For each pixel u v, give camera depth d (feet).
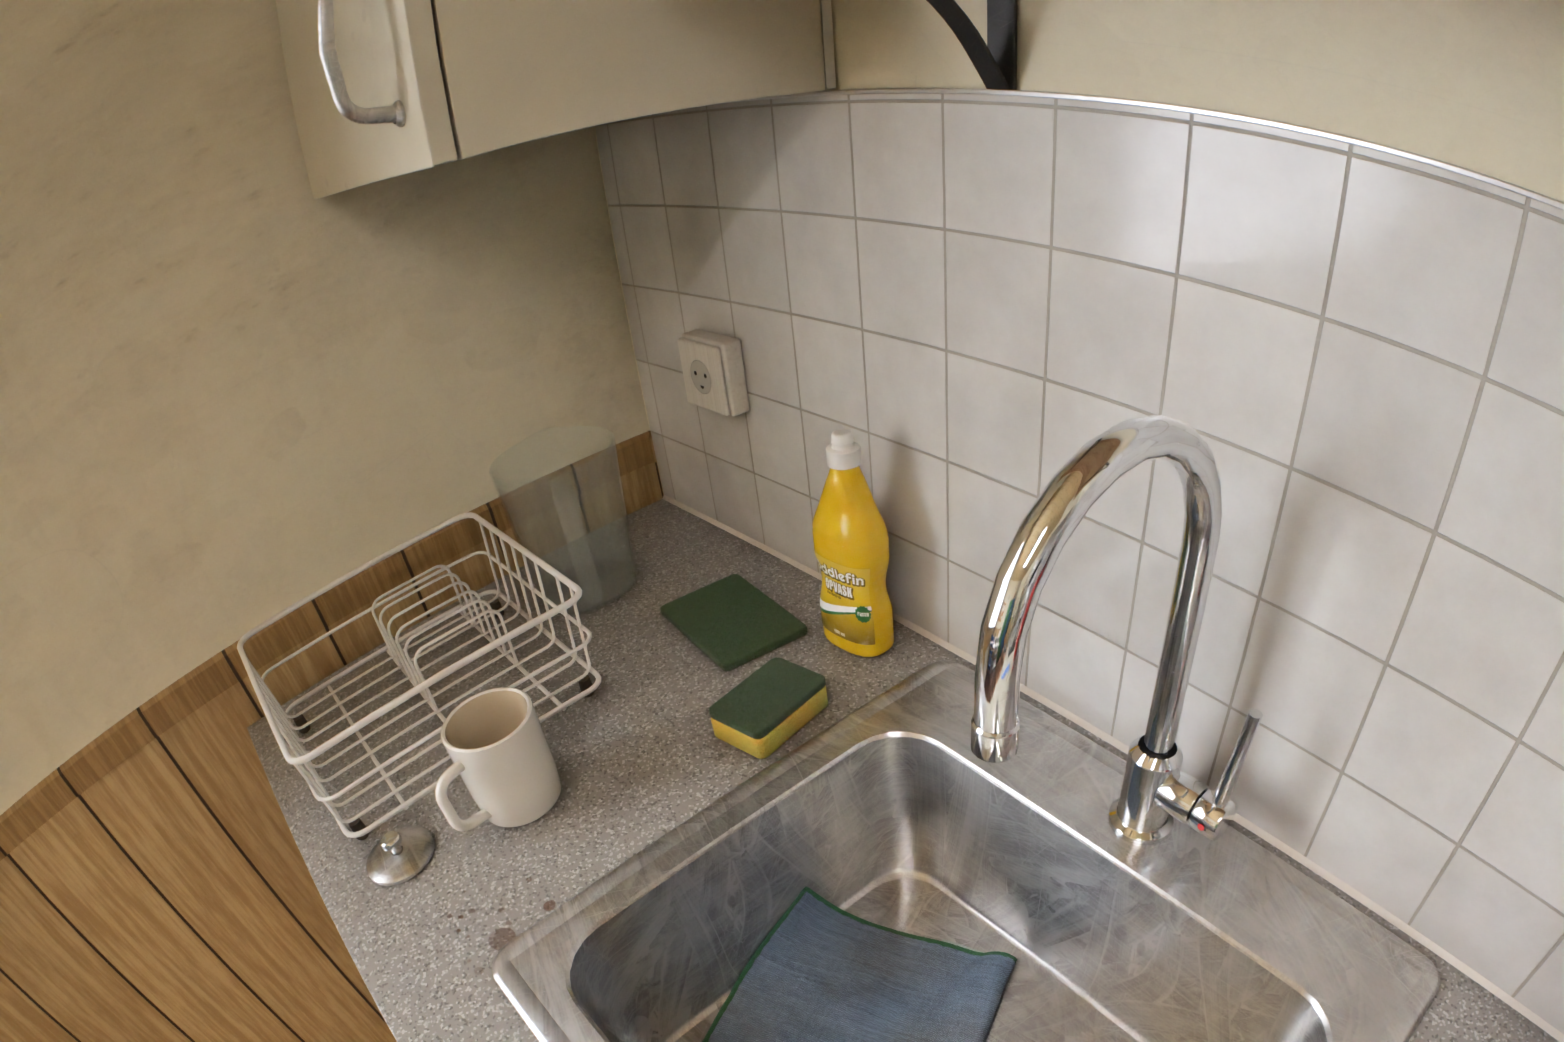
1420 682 1.677
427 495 2.909
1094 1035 2.552
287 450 2.405
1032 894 2.578
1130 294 1.614
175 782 2.700
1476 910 1.872
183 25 1.123
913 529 2.608
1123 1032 2.554
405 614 3.122
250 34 1.333
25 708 2.074
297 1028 3.713
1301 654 1.873
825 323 2.305
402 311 2.410
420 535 2.771
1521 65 0.789
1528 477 1.255
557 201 2.532
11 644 1.931
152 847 2.735
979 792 2.504
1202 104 1.236
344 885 2.269
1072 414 1.930
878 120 1.705
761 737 2.453
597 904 2.190
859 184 1.883
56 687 2.145
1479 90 0.877
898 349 2.181
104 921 2.682
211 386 2.066
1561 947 1.726
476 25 1.096
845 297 2.185
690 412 3.091
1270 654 1.939
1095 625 2.305
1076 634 2.379
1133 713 2.397
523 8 1.128
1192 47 1.157
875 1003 2.619
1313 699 1.919
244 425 2.234
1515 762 1.597
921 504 2.512
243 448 2.278
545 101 1.319
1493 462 1.290
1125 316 1.659
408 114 1.204
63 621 2.062
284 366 2.221
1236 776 1.959
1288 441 1.581
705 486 3.338
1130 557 2.077
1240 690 2.069
